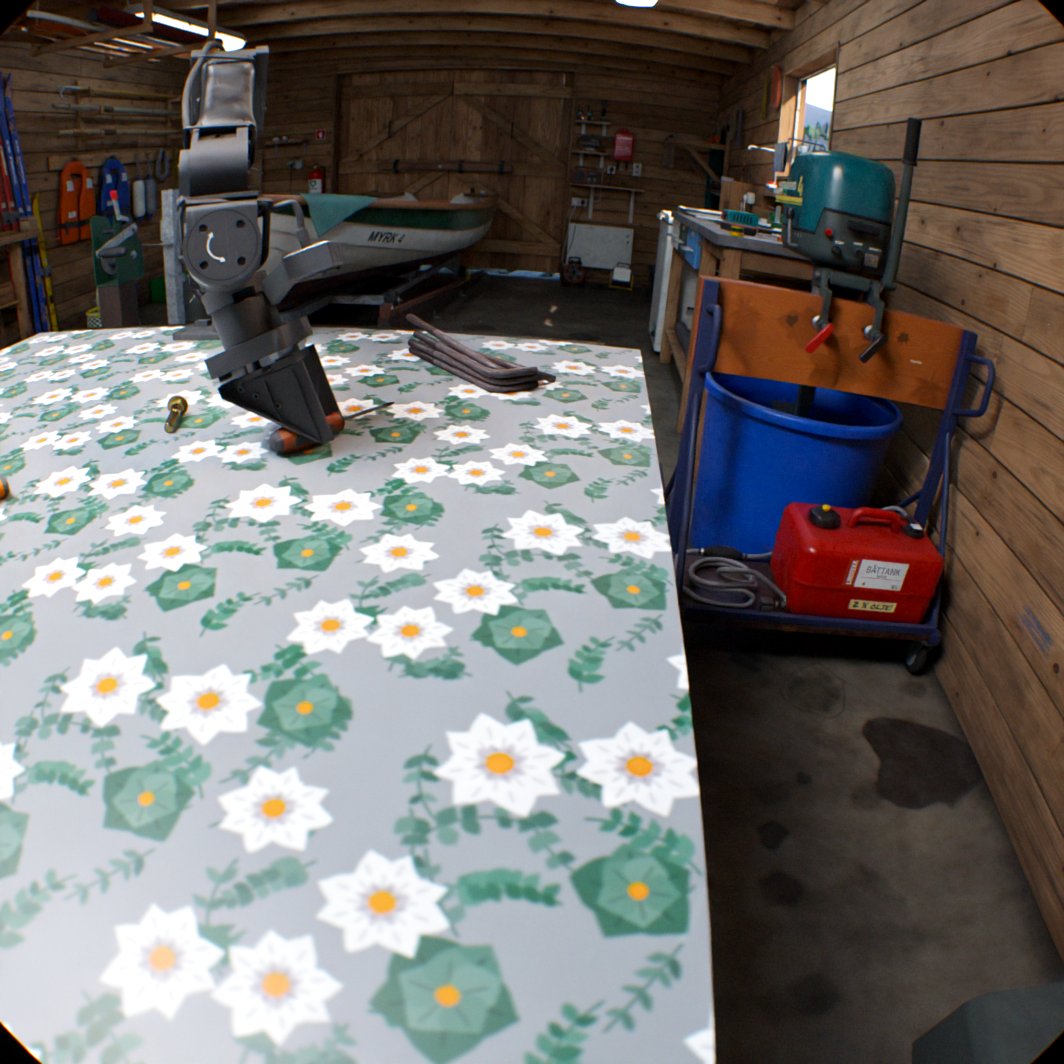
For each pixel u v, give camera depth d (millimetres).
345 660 343
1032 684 1102
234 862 230
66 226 3698
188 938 195
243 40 3842
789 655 1592
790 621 1443
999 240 1279
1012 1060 457
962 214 1447
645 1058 175
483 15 4010
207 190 469
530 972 204
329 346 874
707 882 1037
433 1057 172
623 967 207
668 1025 186
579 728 314
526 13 3501
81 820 229
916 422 1775
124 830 231
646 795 280
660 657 363
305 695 318
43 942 177
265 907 215
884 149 1924
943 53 1419
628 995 197
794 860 1071
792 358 1451
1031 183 1115
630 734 312
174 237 2057
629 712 325
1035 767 1033
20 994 159
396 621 376
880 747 1317
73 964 173
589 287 6026
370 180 6079
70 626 338
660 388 3403
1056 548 1079
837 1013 795
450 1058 172
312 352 581
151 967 181
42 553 399
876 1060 716
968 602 1414
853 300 1438
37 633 328
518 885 237
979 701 1297
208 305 509
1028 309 1183
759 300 1396
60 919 187
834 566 1390
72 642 326
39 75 3102
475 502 506
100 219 1709
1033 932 868
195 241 422
